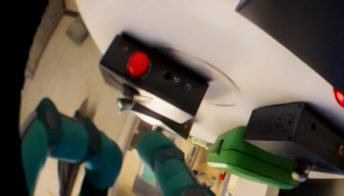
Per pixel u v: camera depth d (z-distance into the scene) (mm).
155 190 5289
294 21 64
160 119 332
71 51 1153
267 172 354
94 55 1270
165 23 147
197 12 129
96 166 75
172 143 108
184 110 212
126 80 174
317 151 225
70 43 1147
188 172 92
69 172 985
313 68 86
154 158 93
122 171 5035
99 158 75
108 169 82
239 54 169
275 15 64
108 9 131
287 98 221
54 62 1038
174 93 205
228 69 197
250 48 157
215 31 146
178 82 208
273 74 185
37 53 767
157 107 235
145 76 186
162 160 93
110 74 168
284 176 368
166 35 163
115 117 1294
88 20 149
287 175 370
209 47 169
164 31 158
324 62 80
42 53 913
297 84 189
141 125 2978
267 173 354
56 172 950
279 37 74
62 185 912
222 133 475
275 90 212
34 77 843
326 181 968
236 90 237
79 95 1172
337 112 218
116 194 4725
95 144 72
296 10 60
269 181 358
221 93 257
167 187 81
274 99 232
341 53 73
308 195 1069
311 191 1058
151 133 108
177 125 393
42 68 932
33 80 832
